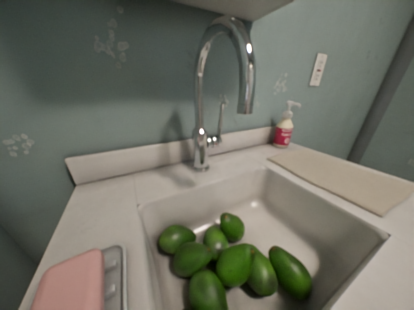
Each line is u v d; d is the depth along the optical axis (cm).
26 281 35.6
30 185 32.6
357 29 64.3
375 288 17.5
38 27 25.0
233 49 42.1
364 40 69.8
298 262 26.5
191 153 47.1
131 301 16.3
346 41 64.0
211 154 51.1
